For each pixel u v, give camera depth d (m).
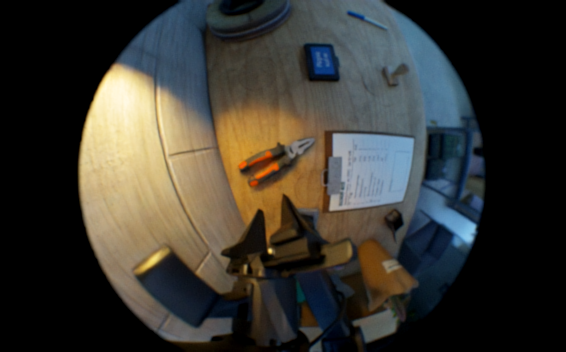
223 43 0.190
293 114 0.248
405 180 0.260
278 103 0.243
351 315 0.240
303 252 0.064
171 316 0.057
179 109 0.163
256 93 0.238
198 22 0.132
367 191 0.283
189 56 0.154
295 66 0.210
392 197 0.281
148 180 0.107
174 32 0.086
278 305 0.054
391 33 0.121
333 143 0.256
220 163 0.297
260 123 0.260
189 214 0.173
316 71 0.197
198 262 0.157
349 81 0.208
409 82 0.172
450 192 0.997
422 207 1.157
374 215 0.310
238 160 0.293
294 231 0.073
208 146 0.253
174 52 0.112
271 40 0.187
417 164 0.243
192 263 0.144
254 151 0.282
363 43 0.160
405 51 0.134
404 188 0.268
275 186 0.306
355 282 0.379
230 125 0.267
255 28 0.156
